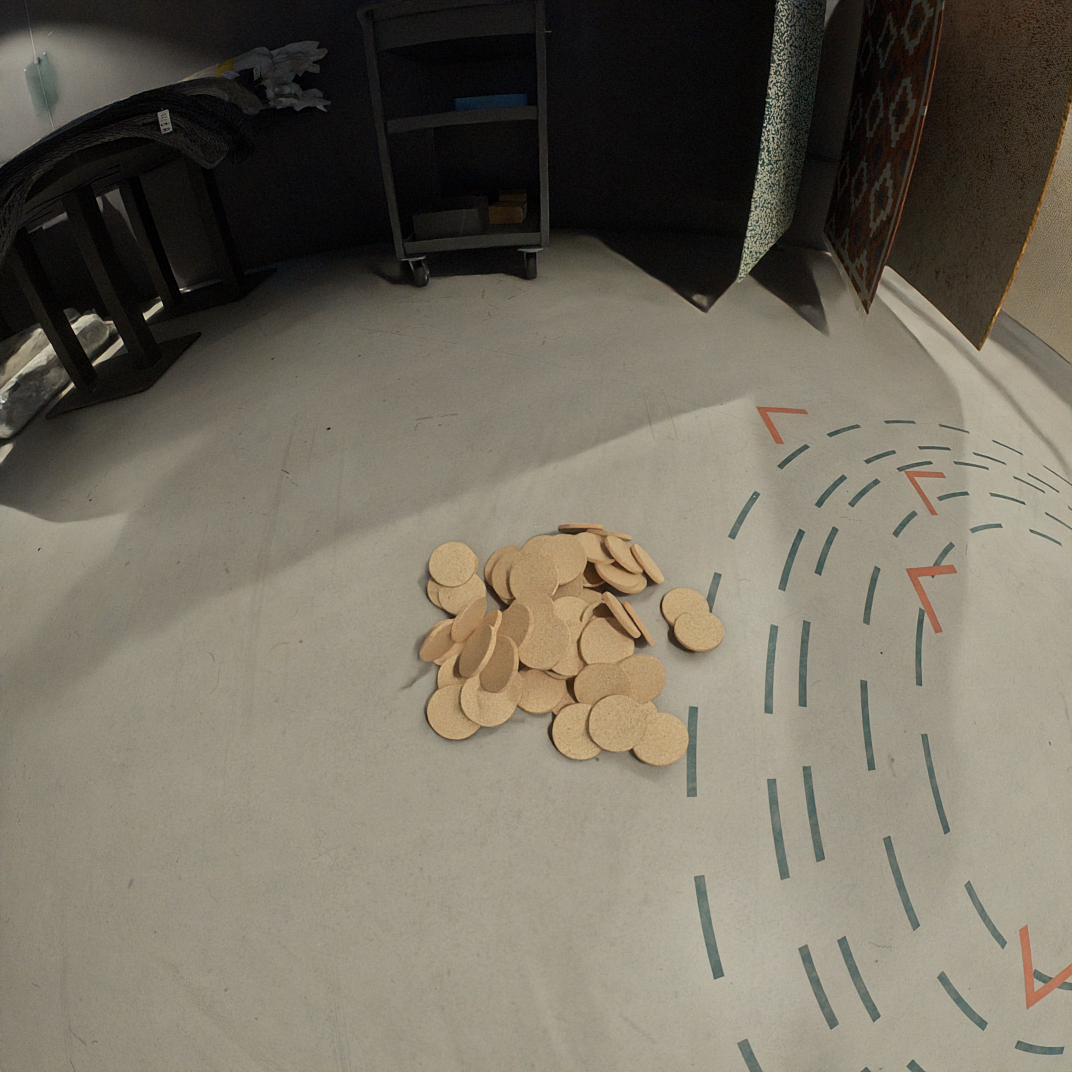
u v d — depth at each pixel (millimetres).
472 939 367
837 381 1038
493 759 503
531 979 339
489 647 498
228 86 807
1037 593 601
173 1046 215
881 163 892
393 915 380
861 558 676
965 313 1000
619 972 342
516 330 1181
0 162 948
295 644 597
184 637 595
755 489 780
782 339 1178
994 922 287
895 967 292
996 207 756
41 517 787
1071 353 1017
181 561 694
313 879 397
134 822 401
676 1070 259
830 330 1249
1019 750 430
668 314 1254
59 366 1269
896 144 763
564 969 346
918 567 658
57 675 524
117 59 875
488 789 480
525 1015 312
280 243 1879
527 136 1603
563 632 513
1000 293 826
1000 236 773
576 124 1561
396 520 747
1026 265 1094
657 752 485
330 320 1316
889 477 804
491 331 1182
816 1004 286
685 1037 285
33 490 864
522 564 604
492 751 509
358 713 536
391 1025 294
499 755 506
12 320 1742
